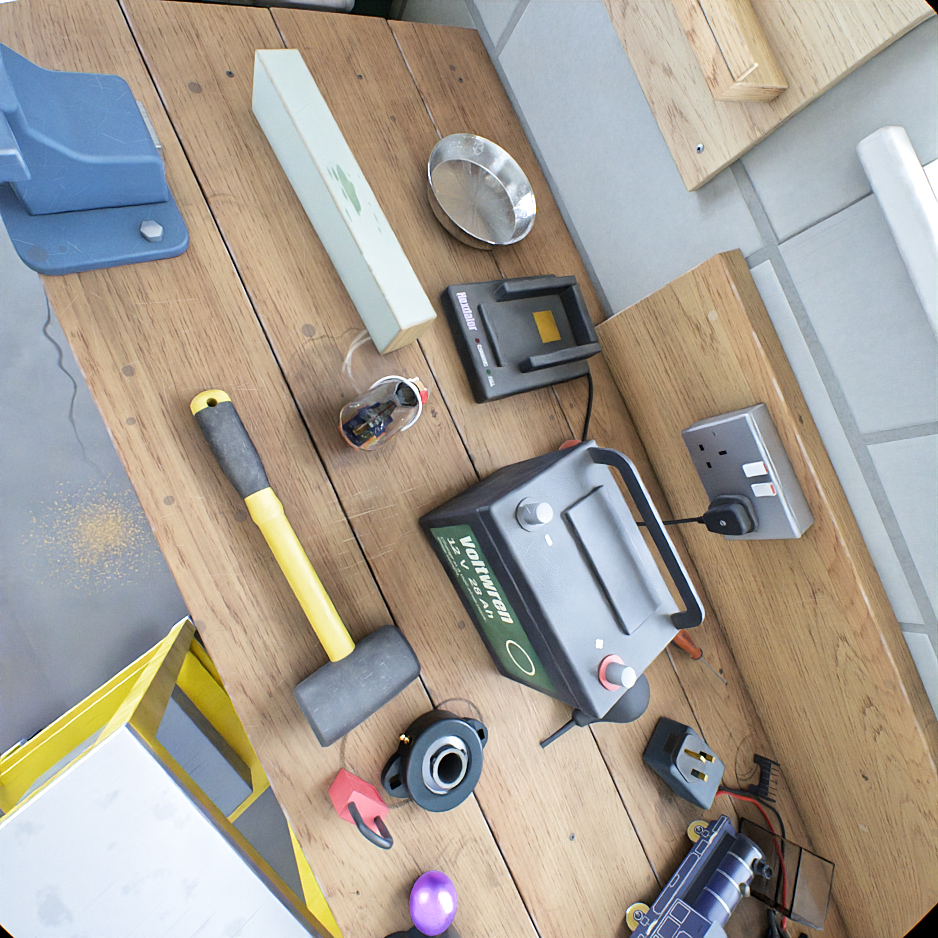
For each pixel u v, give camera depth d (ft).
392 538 1.573
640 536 1.386
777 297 1.645
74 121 1.146
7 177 0.986
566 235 2.219
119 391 1.296
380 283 1.467
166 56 1.524
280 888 1.483
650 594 1.336
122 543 3.622
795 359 1.672
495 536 1.211
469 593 1.531
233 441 1.324
